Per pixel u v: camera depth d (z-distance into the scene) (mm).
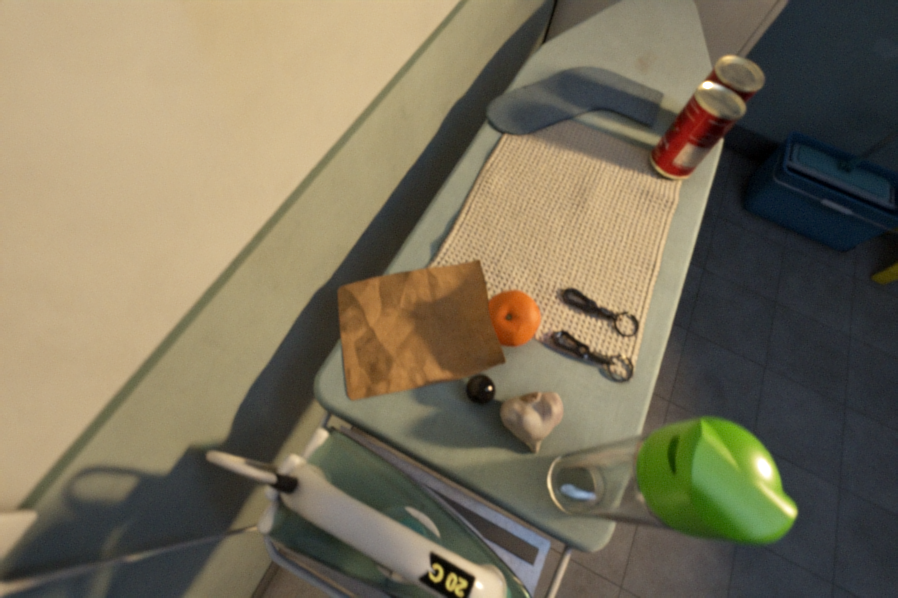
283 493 340
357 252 624
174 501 463
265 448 645
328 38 348
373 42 411
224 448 516
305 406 729
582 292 556
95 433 310
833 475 1383
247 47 278
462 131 847
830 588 1242
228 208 331
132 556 389
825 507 1337
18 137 188
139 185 252
